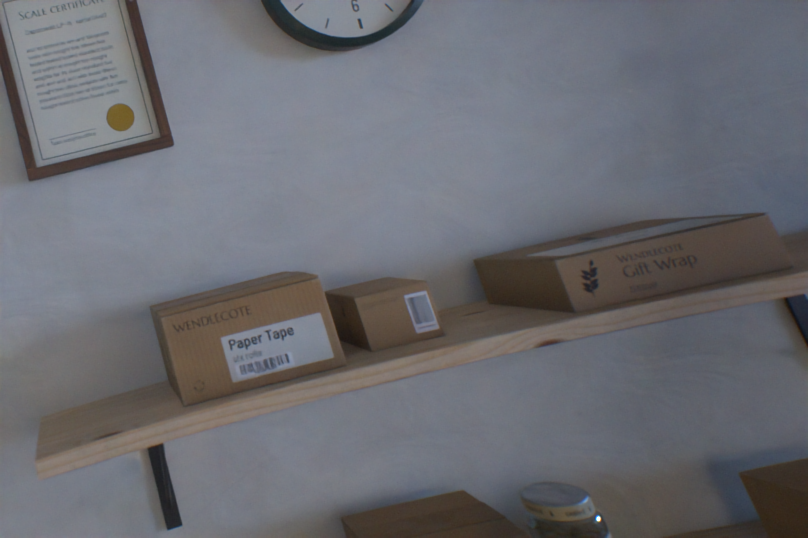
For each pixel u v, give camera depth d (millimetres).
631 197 1153
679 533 1095
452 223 1130
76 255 1083
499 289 1047
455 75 1160
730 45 1192
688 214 1155
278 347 897
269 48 1146
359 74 1150
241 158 1120
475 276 1122
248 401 857
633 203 1152
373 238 1119
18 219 1084
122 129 1104
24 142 1081
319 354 898
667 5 1194
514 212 1138
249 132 1126
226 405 854
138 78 1116
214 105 1128
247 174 1118
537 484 1019
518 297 1013
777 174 1170
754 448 1117
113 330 1073
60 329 1068
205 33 1142
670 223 1027
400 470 1078
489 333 907
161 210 1101
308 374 895
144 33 1116
